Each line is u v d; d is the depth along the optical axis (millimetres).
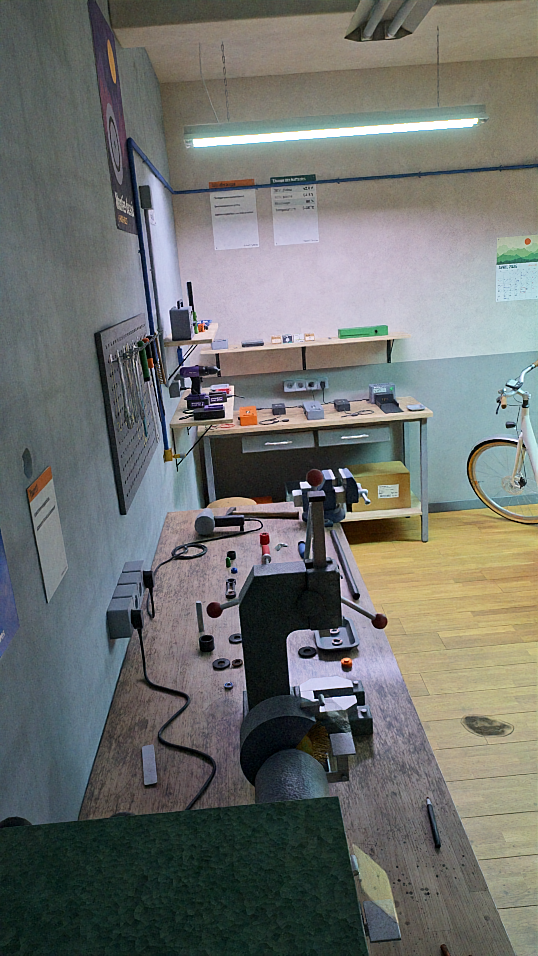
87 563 1529
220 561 2381
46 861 405
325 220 4600
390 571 4298
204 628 1928
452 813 1231
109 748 1473
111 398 1867
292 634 1872
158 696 1642
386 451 5076
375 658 1729
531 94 4439
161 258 3574
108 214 2154
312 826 416
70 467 1455
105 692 1593
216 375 4860
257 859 395
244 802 1294
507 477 4686
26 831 429
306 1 2523
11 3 1315
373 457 5084
